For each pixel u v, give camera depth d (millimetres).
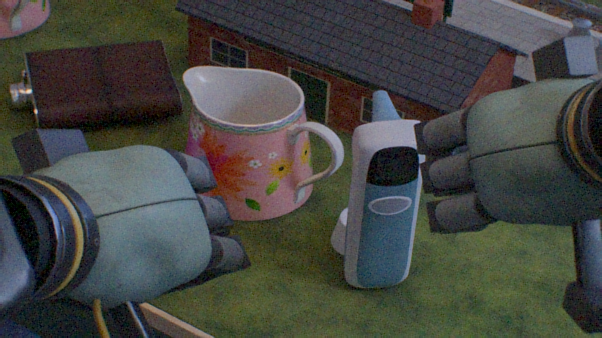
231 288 907
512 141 626
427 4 971
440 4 972
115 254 576
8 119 1041
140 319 596
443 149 705
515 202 639
